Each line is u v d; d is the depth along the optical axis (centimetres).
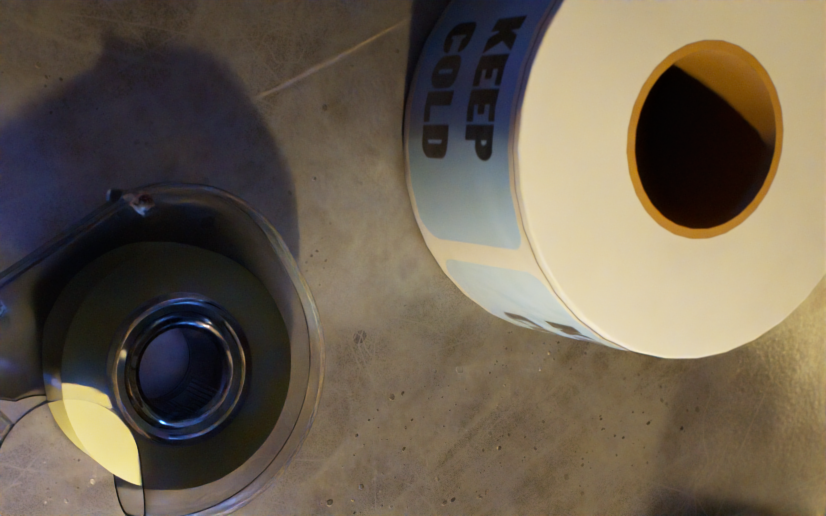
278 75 34.9
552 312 34.2
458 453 39.1
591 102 32.1
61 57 32.8
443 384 38.5
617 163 32.7
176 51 33.8
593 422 40.6
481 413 39.1
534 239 32.3
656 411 41.4
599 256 33.0
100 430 32.7
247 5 34.3
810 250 35.3
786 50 33.8
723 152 35.9
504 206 32.7
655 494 42.0
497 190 32.7
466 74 33.7
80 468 35.0
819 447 44.0
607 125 32.3
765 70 33.7
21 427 34.2
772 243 34.8
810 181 34.9
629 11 32.0
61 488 34.9
